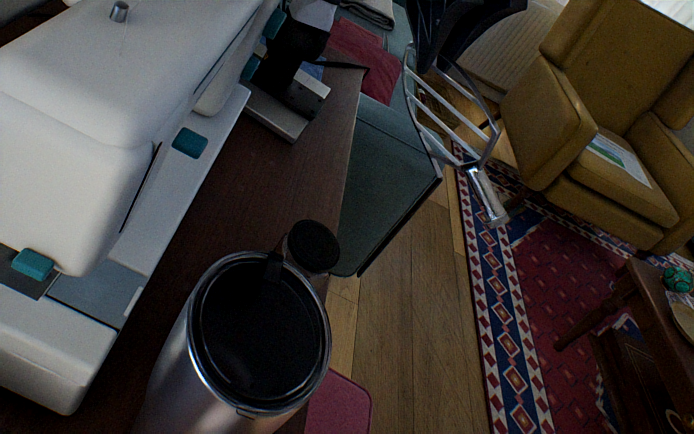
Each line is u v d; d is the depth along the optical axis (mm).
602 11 2243
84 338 353
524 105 2386
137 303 470
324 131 835
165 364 309
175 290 497
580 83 2525
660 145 2326
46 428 368
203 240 559
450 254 1857
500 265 1926
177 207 479
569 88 2180
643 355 1565
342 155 805
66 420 377
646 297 1427
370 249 1369
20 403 372
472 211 2132
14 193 285
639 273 1500
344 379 810
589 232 2443
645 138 2430
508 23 2945
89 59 293
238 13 434
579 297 1991
